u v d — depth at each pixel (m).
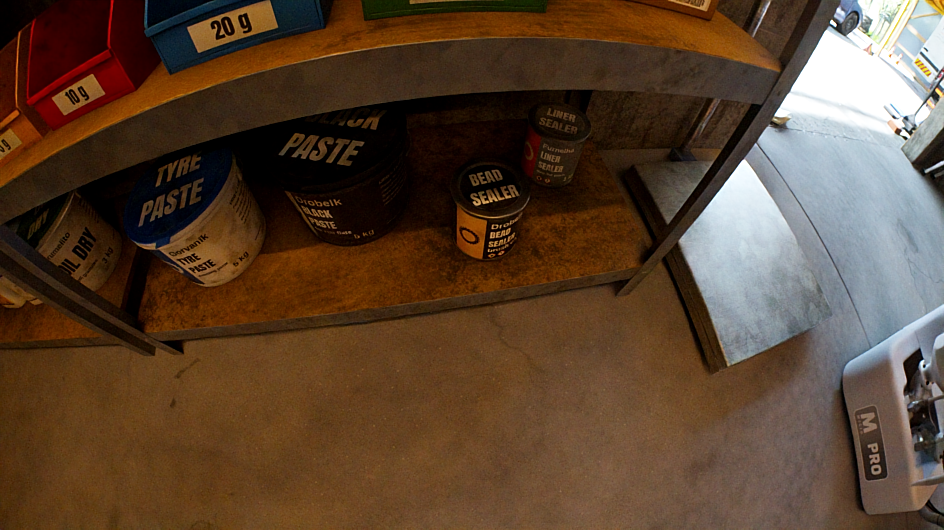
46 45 0.160
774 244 0.652
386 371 0.614
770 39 0.566
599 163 0.696
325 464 0.526
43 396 0.517
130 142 0.202
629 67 0.230
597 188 0.660
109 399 0.546
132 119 0.186
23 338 0.470
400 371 0.614
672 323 0.648
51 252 0.411
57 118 0.189
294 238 0.605
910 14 3.172
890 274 0.680
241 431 0.546
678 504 0.465
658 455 0.518
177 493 0.467
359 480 0.514
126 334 0.532
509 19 0.219
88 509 0.402
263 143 0.710
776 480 0.452
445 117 0.749
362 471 0.523
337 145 0.477
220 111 0.209
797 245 0.651
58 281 0.317
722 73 0.232
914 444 0.265
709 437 0.523
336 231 0.548
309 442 0.544
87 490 0.425
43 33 0.151
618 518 0.467
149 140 0.207
